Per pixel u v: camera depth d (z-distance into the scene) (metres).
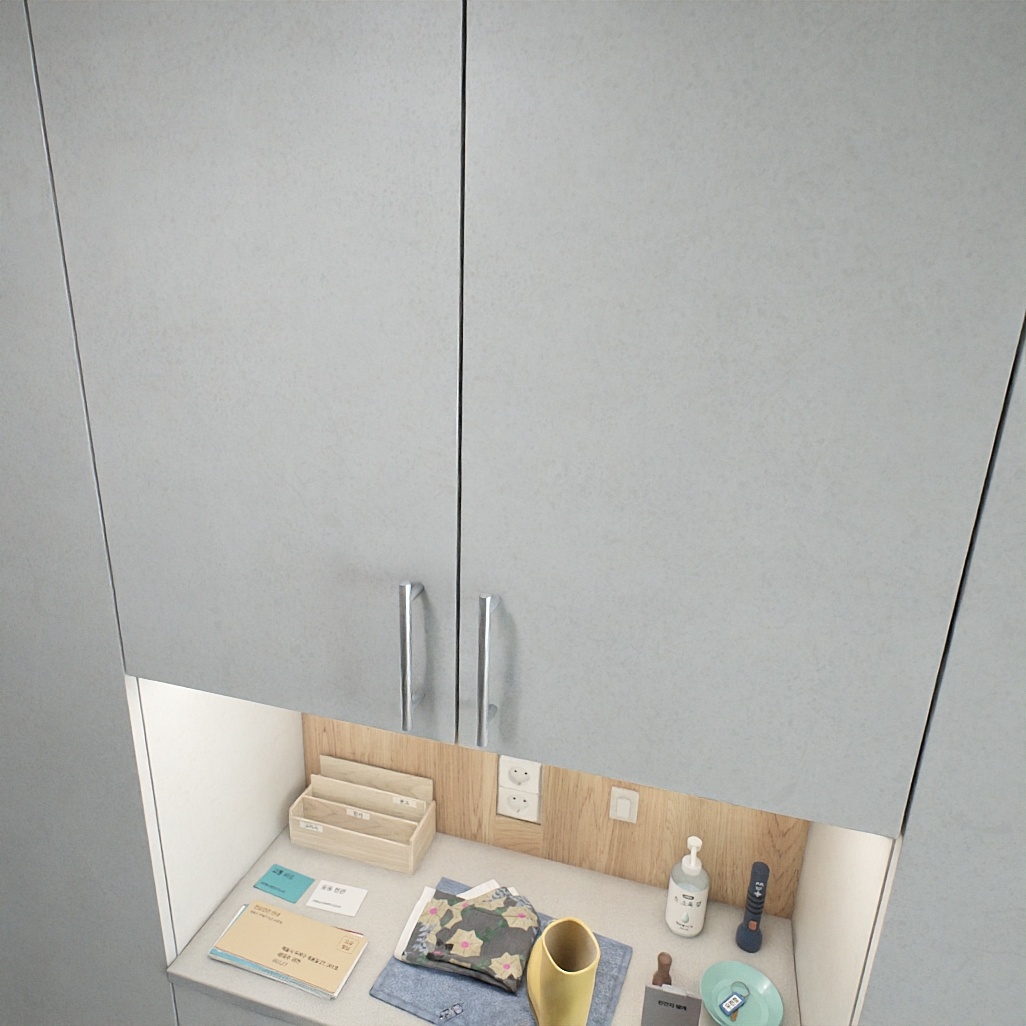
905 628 0.622
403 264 0.656
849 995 0.788
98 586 0.881
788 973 1.080
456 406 0.681
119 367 0.778
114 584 0.872
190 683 0.883
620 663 0.709
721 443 0.622
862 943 0.763
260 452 0.758
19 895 1.117
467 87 0.598
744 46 0.535
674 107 0.559
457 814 1.308
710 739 0.705
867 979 0.736
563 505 0.679
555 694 0.740
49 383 0.812
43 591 0.910
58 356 0.798
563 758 0.760
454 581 0.736
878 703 0.648
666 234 0.587
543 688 0.742
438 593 0.746
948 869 0.674
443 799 1.307
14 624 0.943
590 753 0.749
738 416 0.611
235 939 1.089
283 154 0.659
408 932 1.116
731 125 0.552
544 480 0.677
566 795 1.228
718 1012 1.009
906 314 0.555
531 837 1.275
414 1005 1.008
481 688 0.712
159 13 0.654
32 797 1.037
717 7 0.533
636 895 1.210
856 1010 0.761
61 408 0.817
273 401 0.736
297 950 1.074
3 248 0.777
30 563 0.903
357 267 0.670
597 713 0.733
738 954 1.108
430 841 1.303
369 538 0.750
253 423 0.750
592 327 0.625
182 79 0.666
